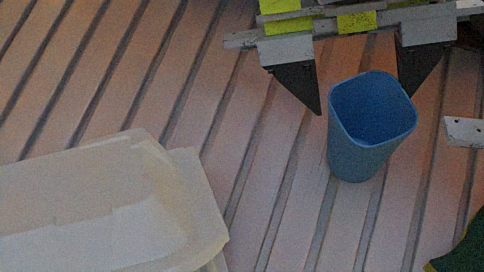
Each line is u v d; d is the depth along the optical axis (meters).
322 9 0.425
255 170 0.548
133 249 0.316
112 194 0.353
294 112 0.576
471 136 0.361
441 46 0.439
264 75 0.596
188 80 0.606
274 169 0.548
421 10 0.422
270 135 0.565
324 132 0.566
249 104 0.581
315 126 0.569
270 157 0.554
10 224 0.338
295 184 0.541
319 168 0.549
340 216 0.527
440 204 0.532
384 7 0.412
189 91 0.589
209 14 0.632
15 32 0.632
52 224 0.323
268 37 0.447
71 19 0.630
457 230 0.533
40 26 0.626
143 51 0.610
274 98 0.584
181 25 0.626
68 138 0.563
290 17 0.431
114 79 0.594
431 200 0.534
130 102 0.581
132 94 0.586
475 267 0.478
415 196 0.536
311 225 0.523
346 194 0.537
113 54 0.609
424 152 0.557
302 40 0.439
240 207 0.531
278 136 0.564
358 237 0.518
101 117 0.574
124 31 0.622
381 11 0.424
